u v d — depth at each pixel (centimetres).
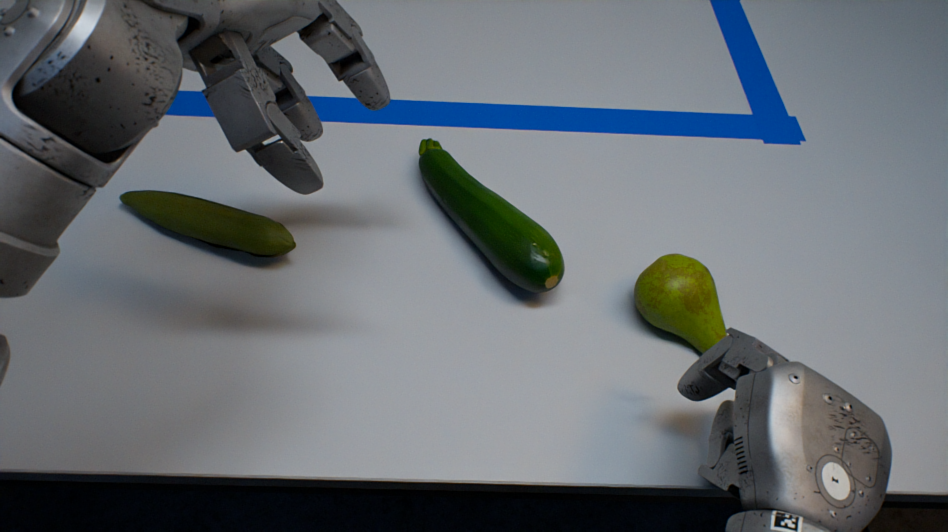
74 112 23.9
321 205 59.7
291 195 60.3
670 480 45.7
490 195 55.5
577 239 58.5
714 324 50.0
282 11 34.6
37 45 22.6
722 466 39.0
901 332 54.0
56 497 121.5
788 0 84.0
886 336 53.7
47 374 48.5
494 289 54.9
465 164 63.6
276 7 34.1
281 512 121.6
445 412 48.1
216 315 52.2
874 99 72.5
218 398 48.0
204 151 63.2
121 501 121.5
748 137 67.7
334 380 49.2
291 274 54.9
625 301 54.7
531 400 48.9
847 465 33.3
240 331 51.4
